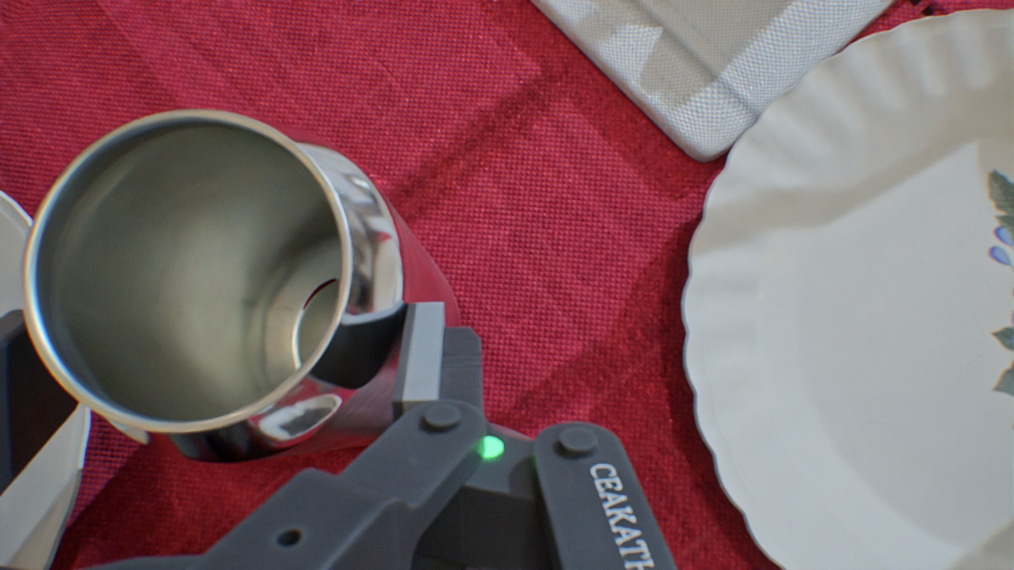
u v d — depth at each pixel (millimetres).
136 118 250
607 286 231
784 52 234
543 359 227
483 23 250
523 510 94
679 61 235
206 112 124
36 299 120
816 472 206
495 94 245
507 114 243
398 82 247
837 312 220
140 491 226
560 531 81
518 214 237
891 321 219
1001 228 222
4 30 258
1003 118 225
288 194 187
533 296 231
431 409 100
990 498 208
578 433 95
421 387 110
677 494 218
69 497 205
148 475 227
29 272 120
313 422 127
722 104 232
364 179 136
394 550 81
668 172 237
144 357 162
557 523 82
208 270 191
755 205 217
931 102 223
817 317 220
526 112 242
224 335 206
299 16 254
